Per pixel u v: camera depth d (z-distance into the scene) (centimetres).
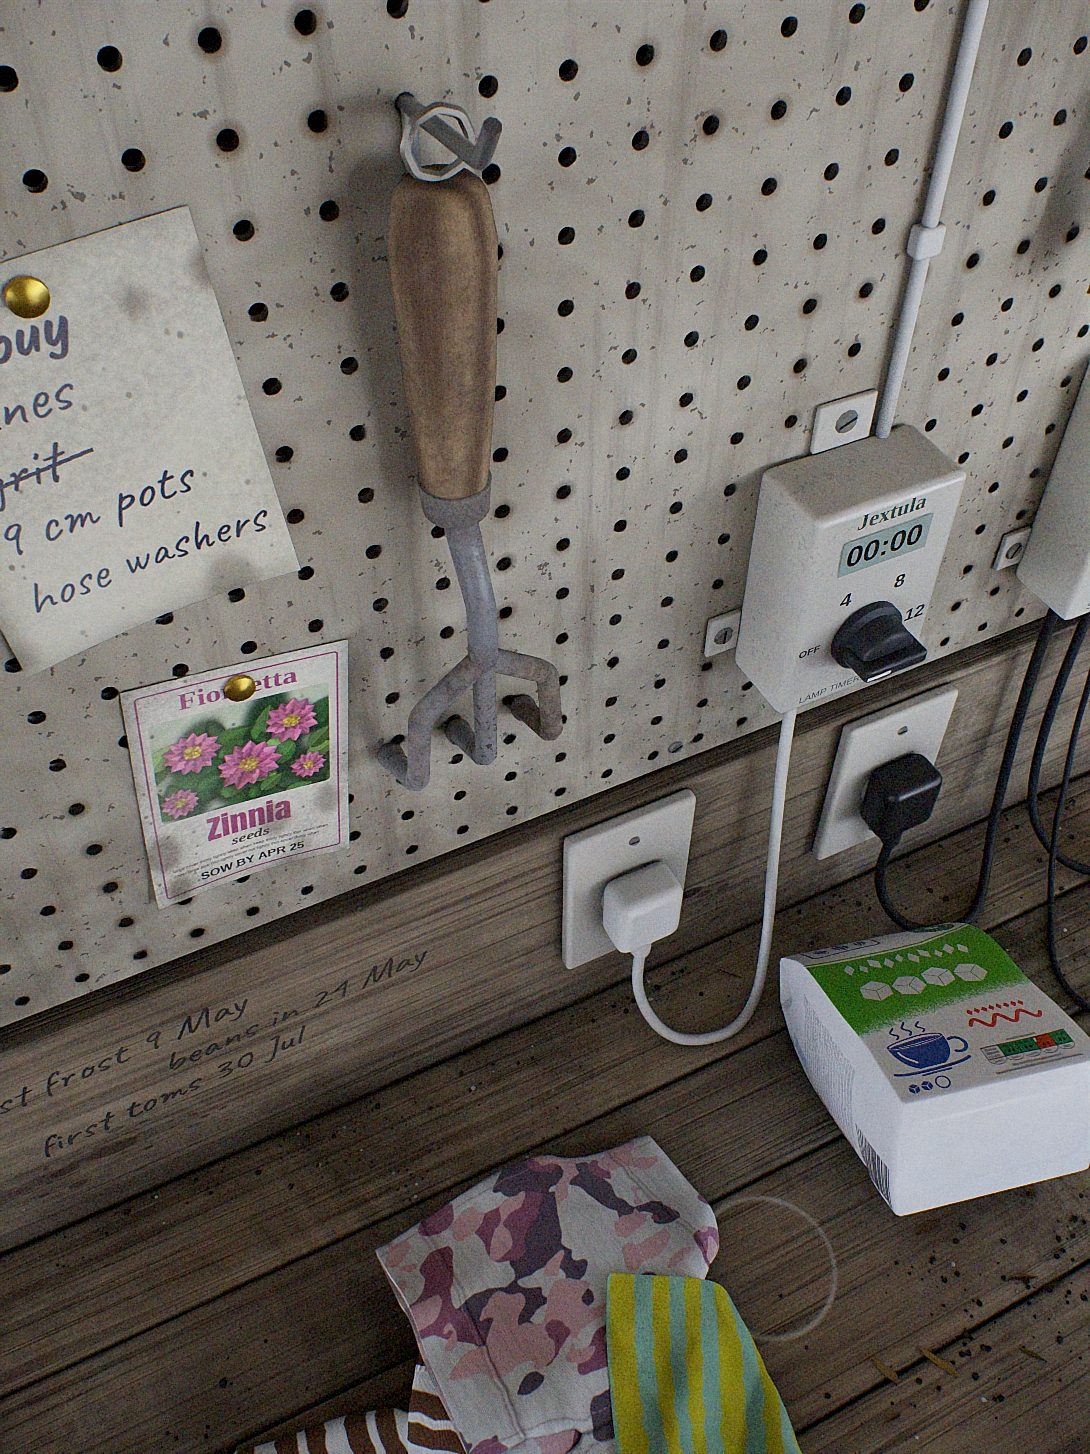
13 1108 56.3
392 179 36.4
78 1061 56.1
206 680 45.9
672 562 53.2
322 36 32.9
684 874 67.4
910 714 66.7
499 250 40.0
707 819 66.5
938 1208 65.3
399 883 59.3
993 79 43.6
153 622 43.2
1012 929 76.4
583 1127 68.4
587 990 73.4
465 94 35.6
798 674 55.6
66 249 33.5
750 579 55.4
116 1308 62.1
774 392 49.1
